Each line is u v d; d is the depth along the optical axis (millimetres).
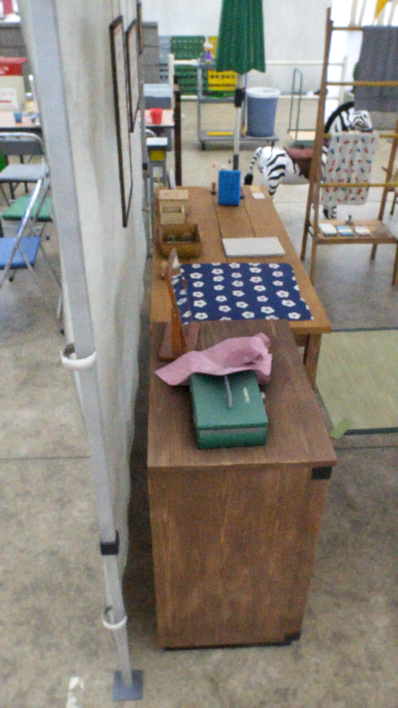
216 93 6588
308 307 2001
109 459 1676
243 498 1355
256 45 4447
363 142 3453
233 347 1636
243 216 2739
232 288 2116
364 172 3547
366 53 3279
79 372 1015
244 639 1693
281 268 2261
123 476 2147
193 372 1440
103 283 1612
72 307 943
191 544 1438
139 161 3630
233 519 1394
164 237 2472
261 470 1306
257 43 4441
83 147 1174
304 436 1358
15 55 6577
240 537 1433
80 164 1192
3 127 4473
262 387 1517
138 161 3591
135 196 3283
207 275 2205
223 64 4524
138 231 3375
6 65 5971
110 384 1946
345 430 2571
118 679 1659
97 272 1515
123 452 2161
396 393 2801
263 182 4611
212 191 2997
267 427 1384
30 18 777
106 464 1151
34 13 710
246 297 2059
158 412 1429
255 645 1742
